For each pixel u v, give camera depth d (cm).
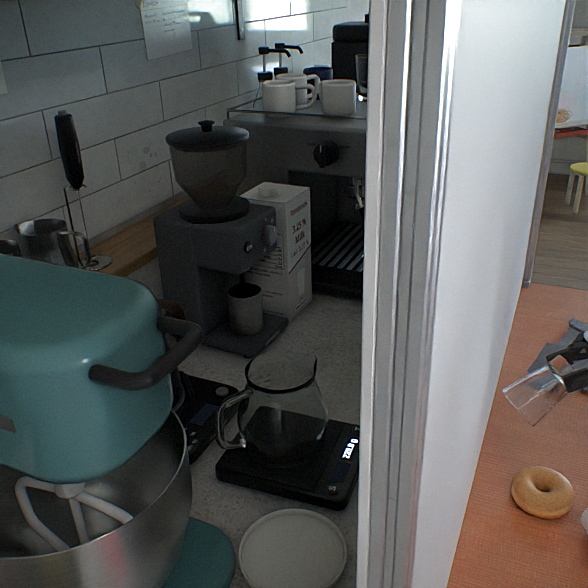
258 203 104.3
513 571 89.6
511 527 96.7
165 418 48.6
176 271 100.3
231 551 64.0
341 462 76.6
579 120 431.1
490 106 47.4
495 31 43.3
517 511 99.5
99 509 53.3
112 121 109.3
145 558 49.0
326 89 110.1
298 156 110.2
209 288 102.4
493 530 96.2
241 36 142.4
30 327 41.4
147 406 45.7
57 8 94.3
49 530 60.1
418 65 20.5
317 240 130.2
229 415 86.2
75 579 45.7
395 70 20.5
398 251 23.4
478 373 78.8
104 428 42.4
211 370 99.4
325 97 111.0
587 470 107.1
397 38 20.0
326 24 185.7
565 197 446.7
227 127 97.0
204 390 90.2
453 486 71.4
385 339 25.2
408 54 20.2
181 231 96.2
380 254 23.7
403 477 28.1
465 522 97.8
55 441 41.4
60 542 59.8
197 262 97.4
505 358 138.5
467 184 42.7
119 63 108.4
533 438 114.8
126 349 42.3
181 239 96.9
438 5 19.1
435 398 45.2
